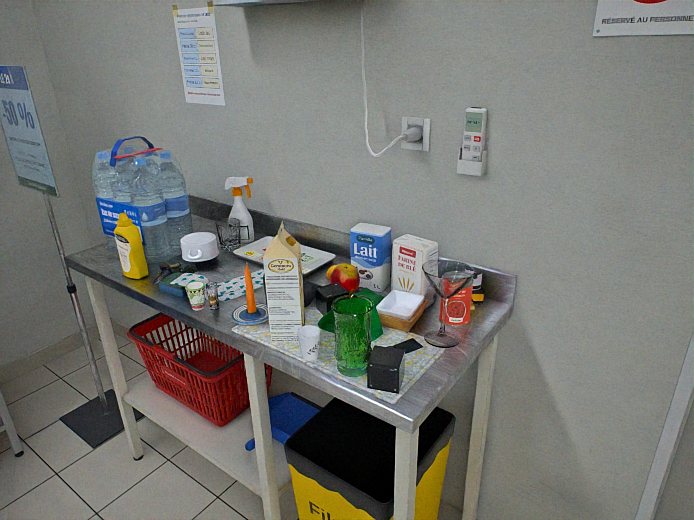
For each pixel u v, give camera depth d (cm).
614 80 96.6
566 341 121.1
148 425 216.1
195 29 162.0
